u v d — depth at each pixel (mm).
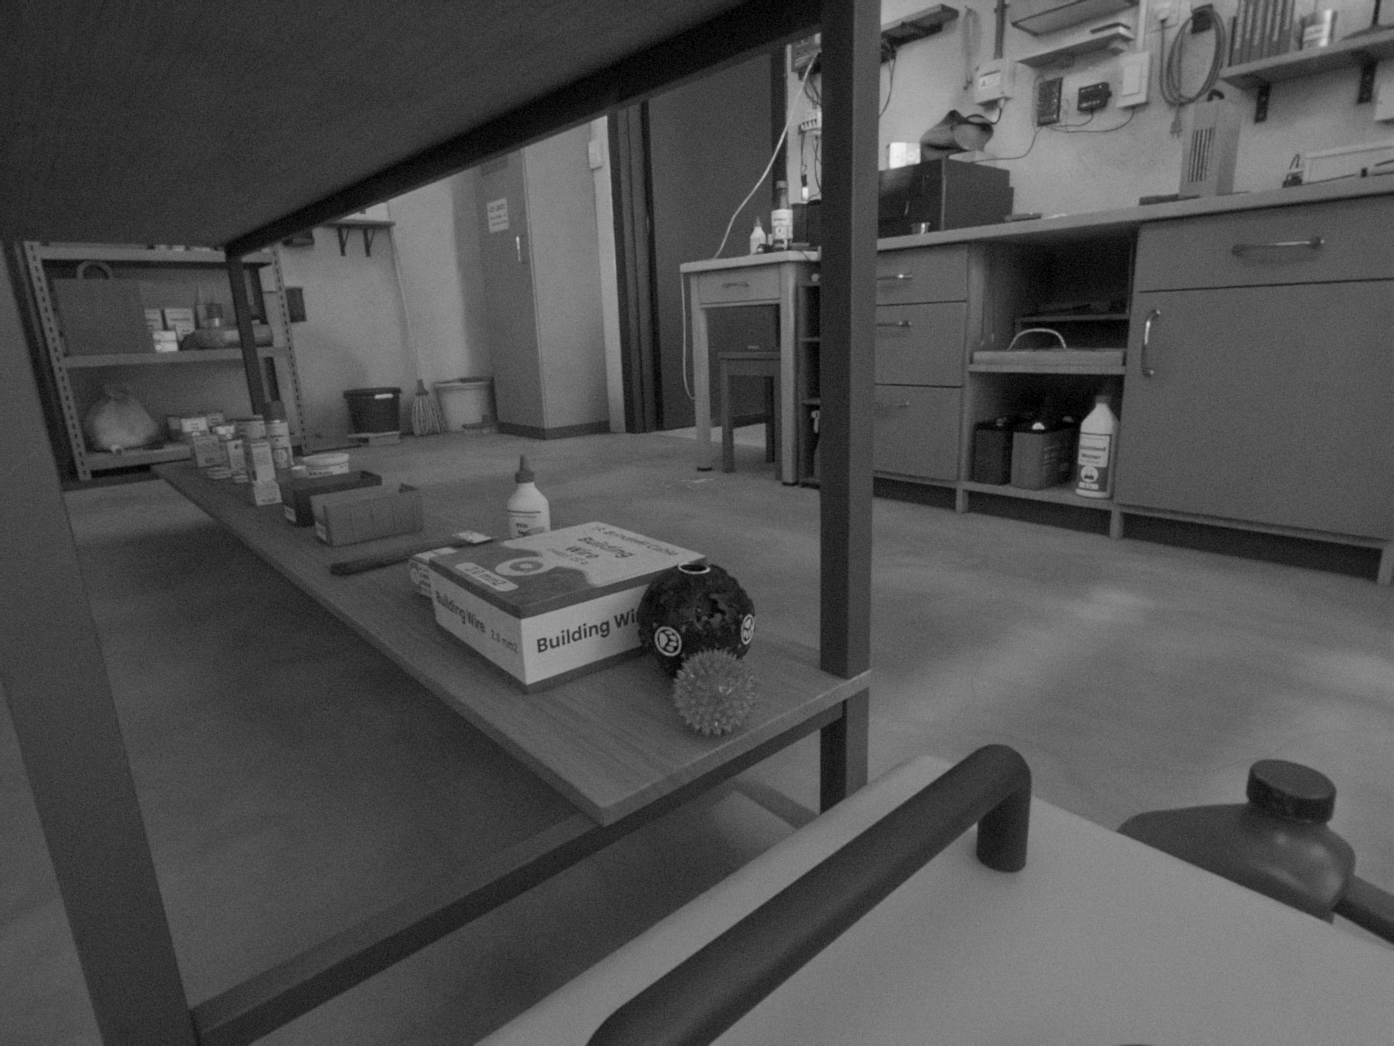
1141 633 1331
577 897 768
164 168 1274
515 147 1052
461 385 4343
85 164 1224
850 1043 271
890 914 329
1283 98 1829
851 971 301
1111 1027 273
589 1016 286
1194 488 1707
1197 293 1633
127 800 375
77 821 363
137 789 987
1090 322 2230
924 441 2196
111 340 3199
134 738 1115
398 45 775
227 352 3447
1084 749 989
